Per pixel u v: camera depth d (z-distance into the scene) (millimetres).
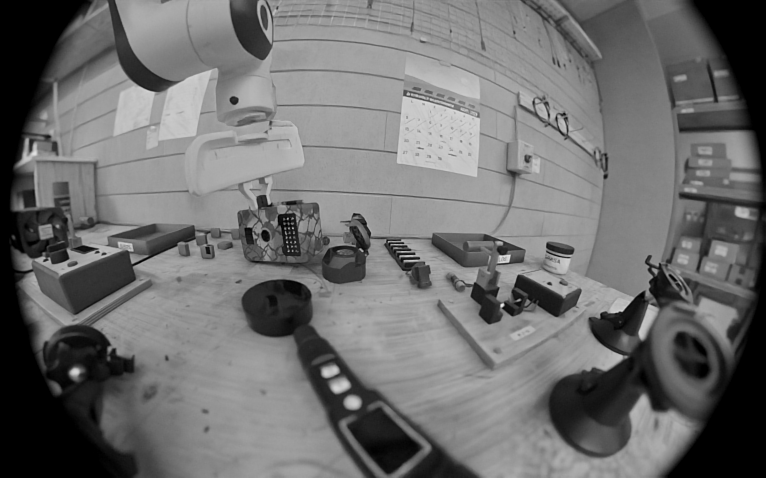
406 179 562
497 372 118
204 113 367
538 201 723
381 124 513
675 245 752
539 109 615
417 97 515
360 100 484
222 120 184
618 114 676
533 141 657
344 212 539
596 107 791
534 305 200
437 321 200
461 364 134
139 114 261
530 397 84
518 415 72
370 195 548
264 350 125
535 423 61
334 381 90
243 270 263
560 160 727
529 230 739
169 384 51
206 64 98
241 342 125
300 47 398
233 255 312
